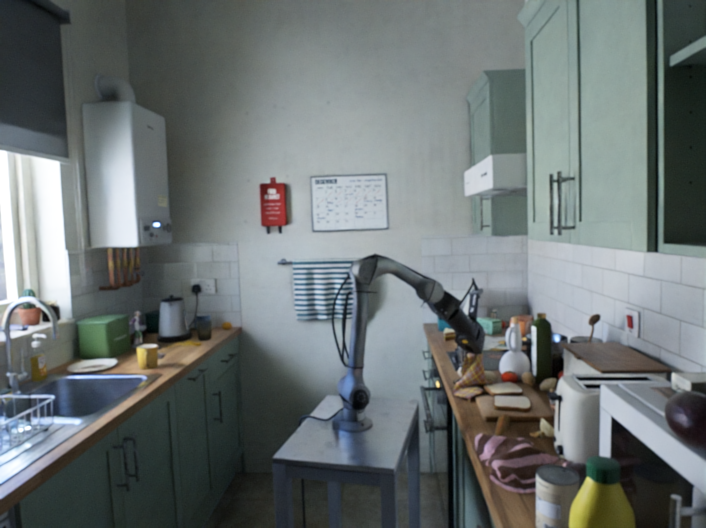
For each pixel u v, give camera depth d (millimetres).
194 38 2872
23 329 2022
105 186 2444
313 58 2840
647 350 1539
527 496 1037
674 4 886
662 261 1441
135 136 2451
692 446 648
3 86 1897
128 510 1656
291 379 2981
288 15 2831
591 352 1548
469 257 2857
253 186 2913
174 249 2959
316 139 2872
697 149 901
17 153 1956
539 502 910
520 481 1071
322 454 1275
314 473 1242
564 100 1341
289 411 2996
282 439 3011
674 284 1383
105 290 2598
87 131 2430
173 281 2973
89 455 1452
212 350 2465
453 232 2862
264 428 3013
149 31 2885
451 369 1966
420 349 2921
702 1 882
